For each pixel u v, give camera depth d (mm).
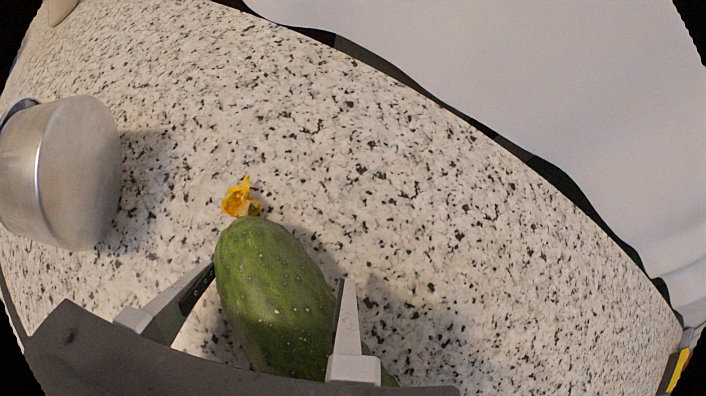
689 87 76
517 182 200
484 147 205
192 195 156
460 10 150
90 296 119
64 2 167
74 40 183
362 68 212
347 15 203
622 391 148
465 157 198
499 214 187
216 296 139
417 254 167
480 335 155
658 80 97
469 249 174
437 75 199
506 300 166
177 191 155
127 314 71
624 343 167
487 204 188
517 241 182
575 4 101
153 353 52
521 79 164
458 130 206
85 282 121
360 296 154
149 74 181
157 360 50
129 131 162
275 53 205
